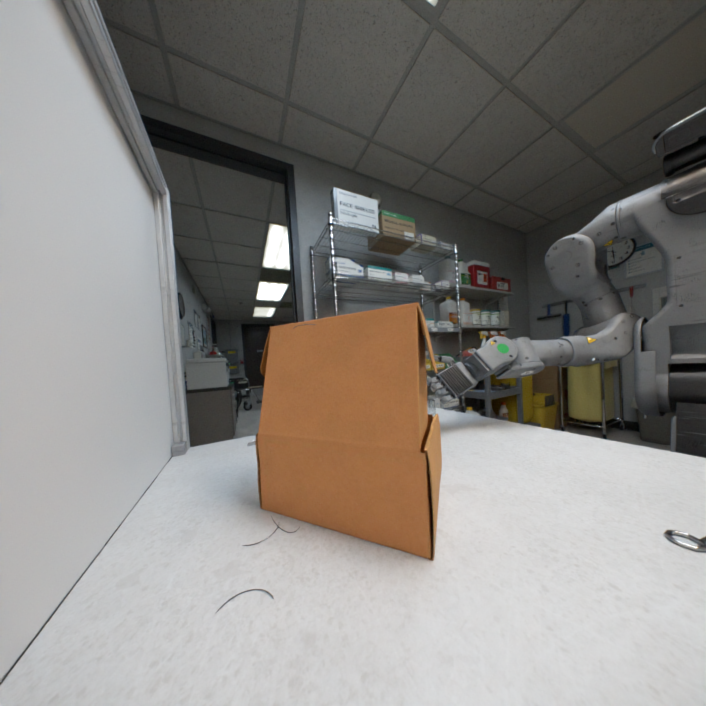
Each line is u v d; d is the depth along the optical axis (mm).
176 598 203
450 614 176
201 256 3112
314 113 1443
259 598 198
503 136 1670
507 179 2086
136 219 448
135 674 153
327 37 1107
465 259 2530
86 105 306
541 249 2935
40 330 206
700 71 1350
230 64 1182
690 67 1327
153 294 513
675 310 516
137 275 432
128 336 376
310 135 1573
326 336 301
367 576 212
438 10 1048
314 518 284
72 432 236
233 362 7048
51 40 249
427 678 142
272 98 1344
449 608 181
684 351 526
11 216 187
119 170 390
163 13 1001
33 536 184
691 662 142
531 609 176
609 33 1157
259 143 1575
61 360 228
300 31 1083
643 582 191
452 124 1560
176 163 1717
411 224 1669
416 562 223
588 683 135
